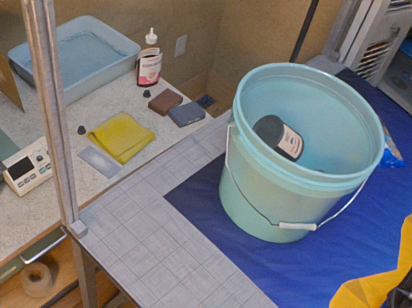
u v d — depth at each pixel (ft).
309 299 2.935
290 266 3.030
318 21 4.911
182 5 5.428
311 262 3.043
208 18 6.018
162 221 3.167
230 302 2.932
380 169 3.392
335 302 2.926
